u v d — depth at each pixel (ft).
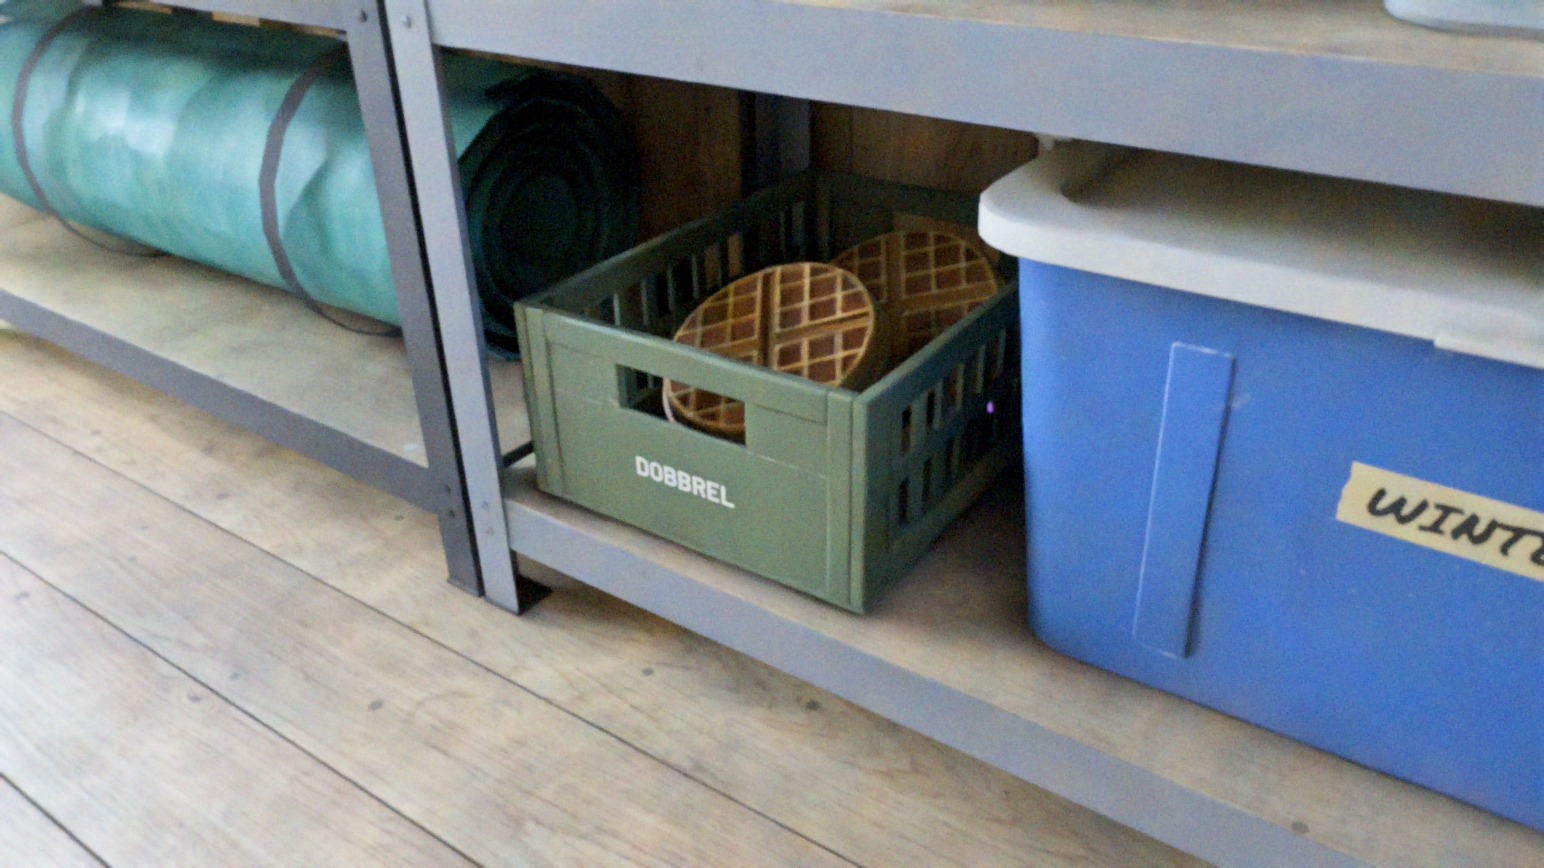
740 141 4.013
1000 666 2.507
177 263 4.714
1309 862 2.111
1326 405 1.927
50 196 4.507
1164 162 2.370
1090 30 1.740
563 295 2.932
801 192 3.711
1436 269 1.777
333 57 3.553
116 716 2.979
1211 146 1.701
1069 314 2.115
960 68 1.876
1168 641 2.333
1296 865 2.130
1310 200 2.148
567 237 3.692
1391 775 2.208
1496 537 1.872
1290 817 2.134
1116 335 2.082
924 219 3.915
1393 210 2.092
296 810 2.695
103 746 2.887
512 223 3.812
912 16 1.888
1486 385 1.771
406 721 2.943
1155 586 2.287
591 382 2.813
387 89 2.700
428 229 2.824
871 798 2.694
